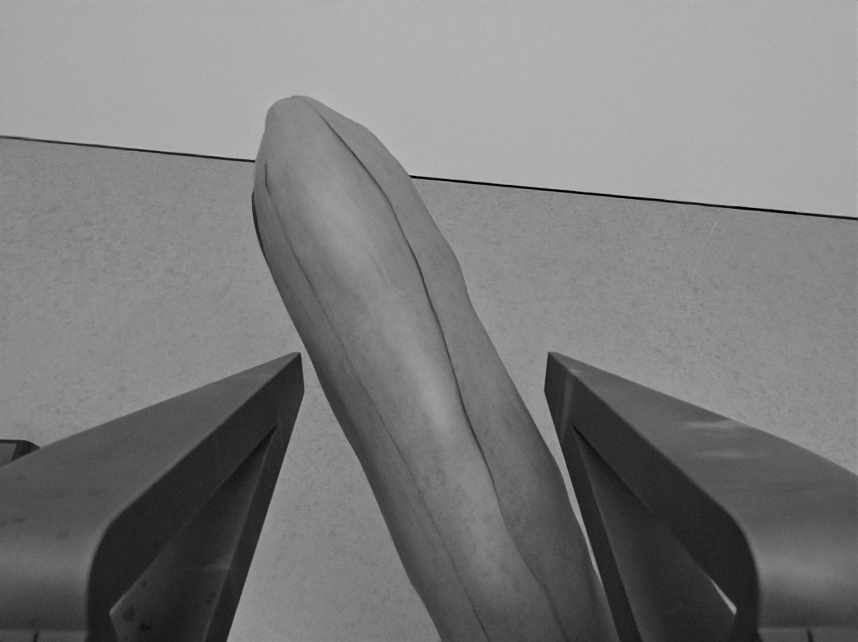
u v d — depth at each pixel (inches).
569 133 13.41
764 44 11.32
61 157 14.90
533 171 14.43
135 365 12.61
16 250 13.73
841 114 12.39
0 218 14.09
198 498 3.72
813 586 2.73
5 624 2.72
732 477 3.26
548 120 13.18
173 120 14.18
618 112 12.84
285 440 5.33
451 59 12.18
